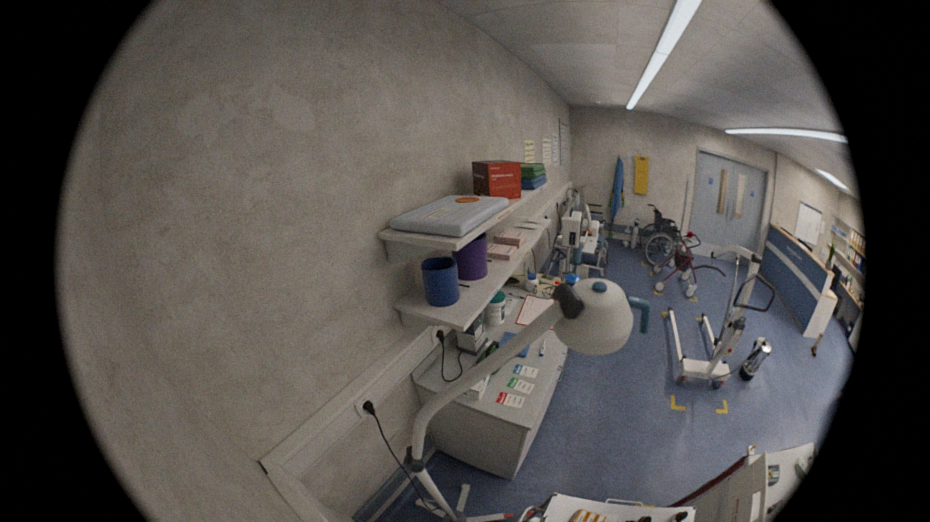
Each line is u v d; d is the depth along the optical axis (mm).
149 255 233
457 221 729
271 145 456
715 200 3176
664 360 1910
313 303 647
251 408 461
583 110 3843
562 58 1518
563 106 3443
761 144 1900
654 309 2640
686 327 2213
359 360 825
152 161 200
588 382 1933
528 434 943
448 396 342
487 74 1255
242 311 458
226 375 407
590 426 1538
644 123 3332
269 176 475
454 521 879
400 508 1096
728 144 2517
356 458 825
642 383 1761
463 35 980
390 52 670
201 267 356
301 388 617
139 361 143
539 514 996
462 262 1018
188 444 160
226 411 389
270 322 530
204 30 165
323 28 438
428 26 770
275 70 388
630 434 1363
